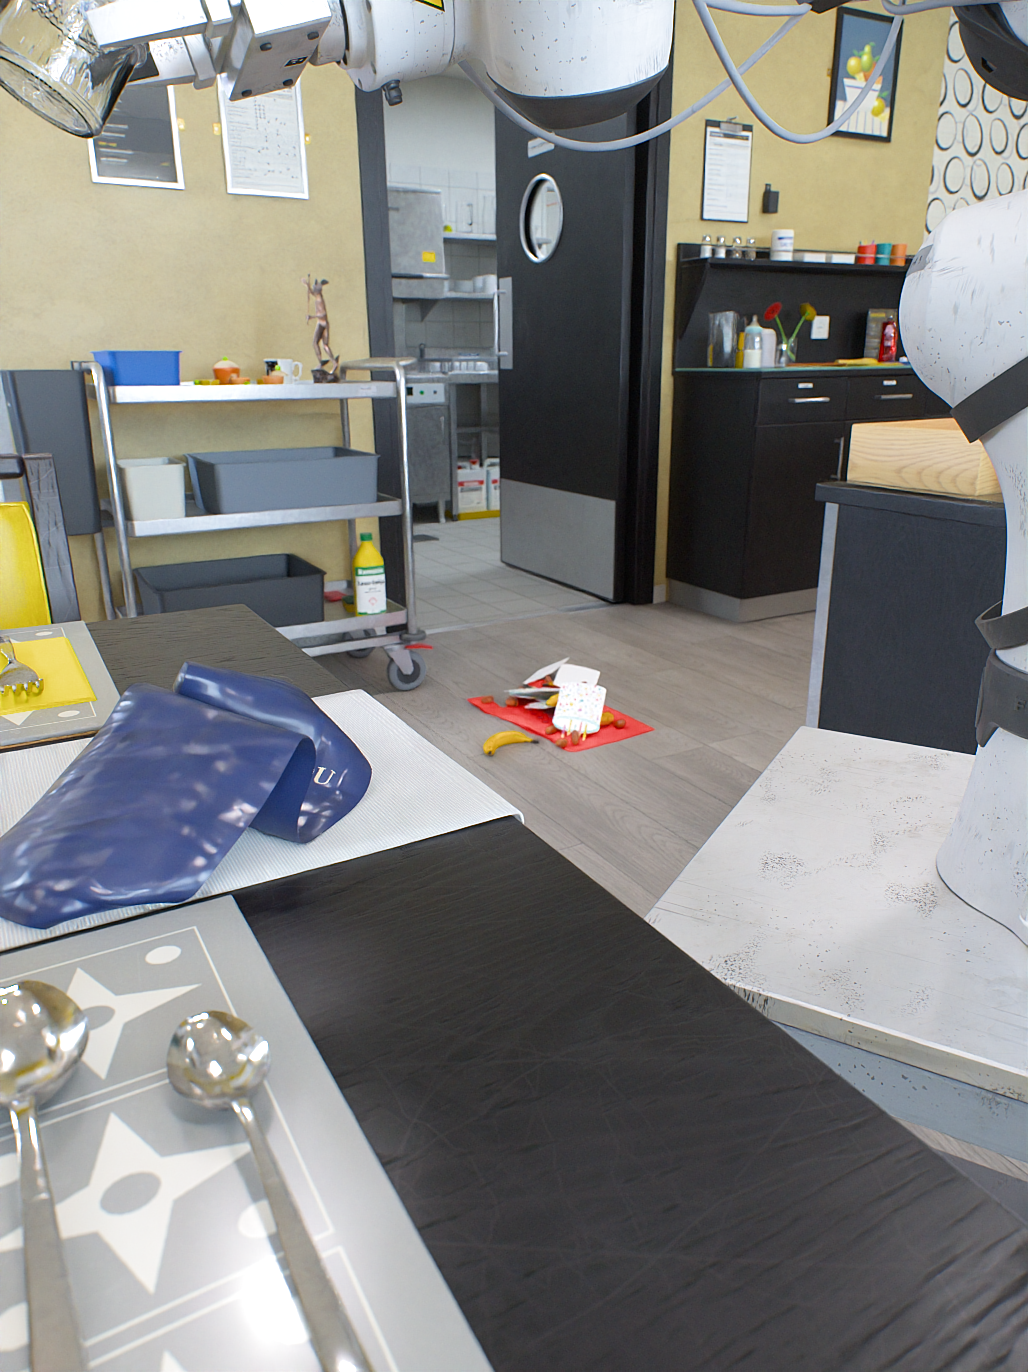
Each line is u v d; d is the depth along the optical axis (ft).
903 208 13.491
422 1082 0.968
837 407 11.737
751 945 1.746
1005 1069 1.450
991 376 1.644
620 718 8.845
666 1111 0.929
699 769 7.803
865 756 2.567
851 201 13.011
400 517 10.996
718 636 11.530
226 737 1.364
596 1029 1.042
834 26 12.155
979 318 1.618
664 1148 0.886
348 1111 0.910
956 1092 1.504
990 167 14.093
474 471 20.093
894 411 12.230
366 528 10.844
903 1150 0.883
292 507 8.784
